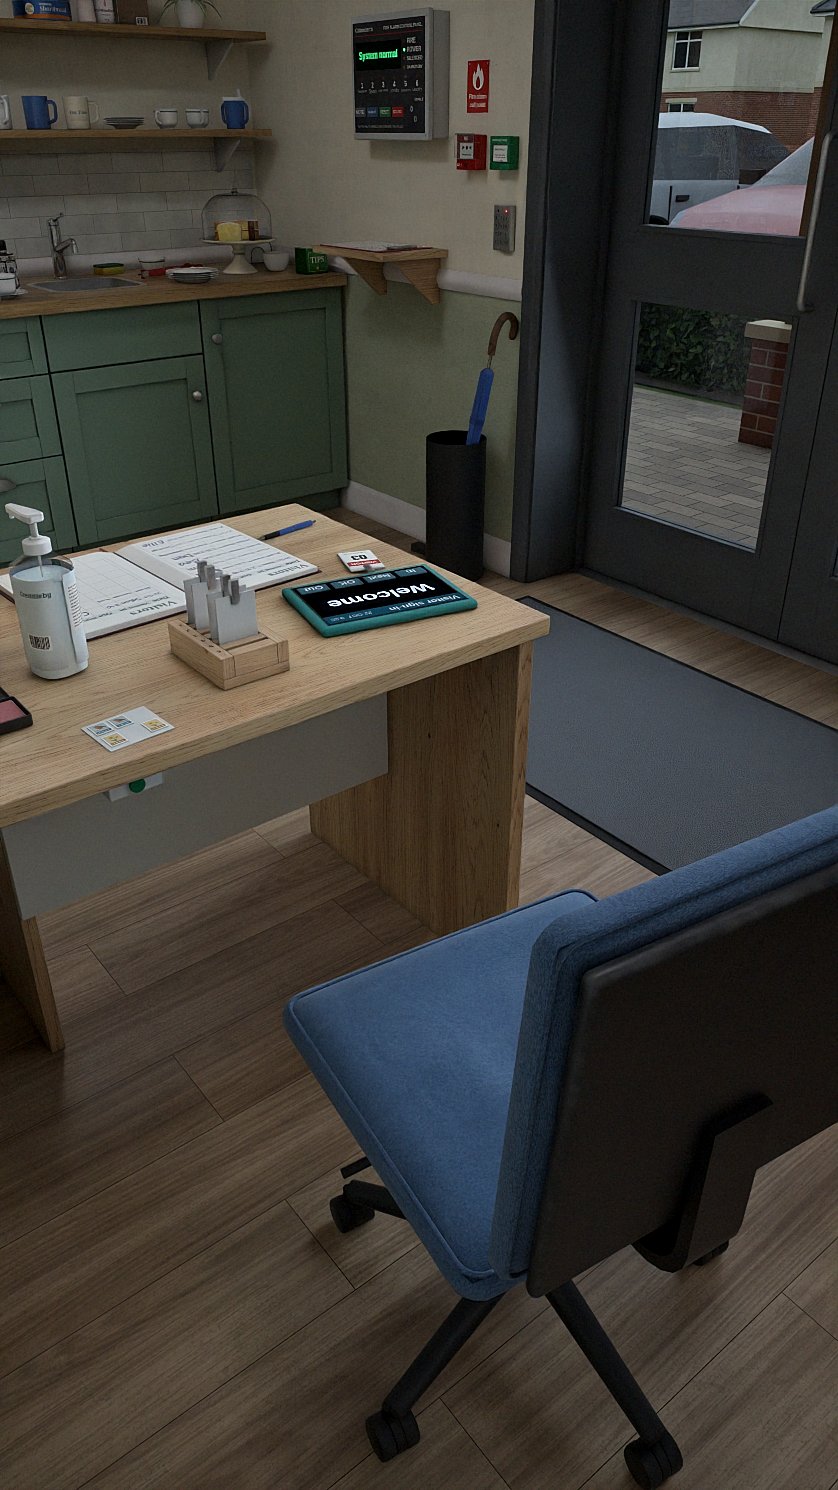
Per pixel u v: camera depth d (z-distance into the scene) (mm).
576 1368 1356
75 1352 1374
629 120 3090
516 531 3620
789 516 3080
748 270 2942
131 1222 1537
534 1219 900
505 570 3731
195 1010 1906
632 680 3021
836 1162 1625
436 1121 1116
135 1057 1809
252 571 1710
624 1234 953
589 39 2962
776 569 3171
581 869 2266
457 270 3478
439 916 2051
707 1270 1472
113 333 3505
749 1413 1308
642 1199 933
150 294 3495
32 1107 1717
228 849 2330
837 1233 1521
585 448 3577
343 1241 1511
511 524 3655
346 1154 1638
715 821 2408
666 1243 1063
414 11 3157
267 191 4174
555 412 3443
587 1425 1296
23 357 3368
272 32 3846
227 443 3920
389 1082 1161
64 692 1367
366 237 3788
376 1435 1242
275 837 2369
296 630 1535
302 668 1427
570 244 3208
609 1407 1315
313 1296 1440
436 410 3780
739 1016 842
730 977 799
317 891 2202
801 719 2822
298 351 3961
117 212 3928
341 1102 1161
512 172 3166
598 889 2207
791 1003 881
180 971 1993
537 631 1575
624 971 720
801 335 2878
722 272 3006
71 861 1667
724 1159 943
